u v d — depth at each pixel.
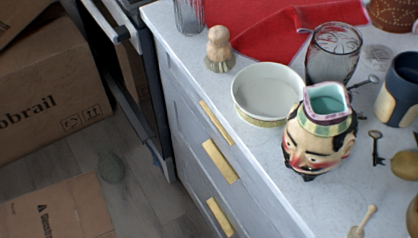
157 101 1.255
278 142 0.736
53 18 1.659
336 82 0.592
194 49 0.880
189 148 1.232
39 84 1.585
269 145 0.733
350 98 0.659
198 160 1.206
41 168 1.770
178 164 1.494
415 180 0.664
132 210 1.648
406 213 0.621
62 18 1.655
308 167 0.632
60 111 1.734
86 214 1.632
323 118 0.575
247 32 0.890
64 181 1.720
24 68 1.501
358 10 0.938
